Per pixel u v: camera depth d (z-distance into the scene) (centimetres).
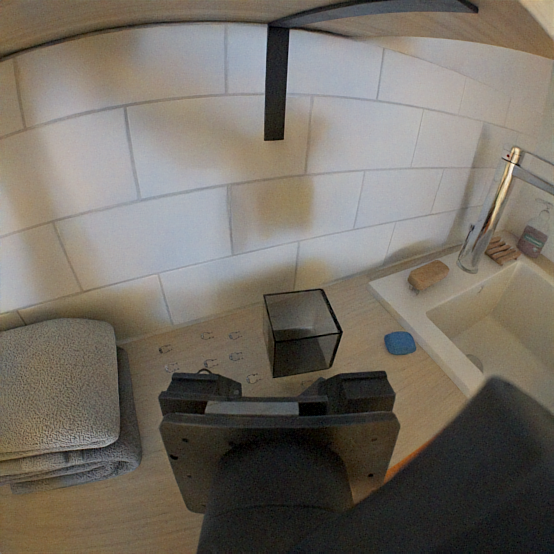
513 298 61.1
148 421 29.1
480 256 49.5
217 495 8.6
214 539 6.7
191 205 31.1
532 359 56.1
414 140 39.0
